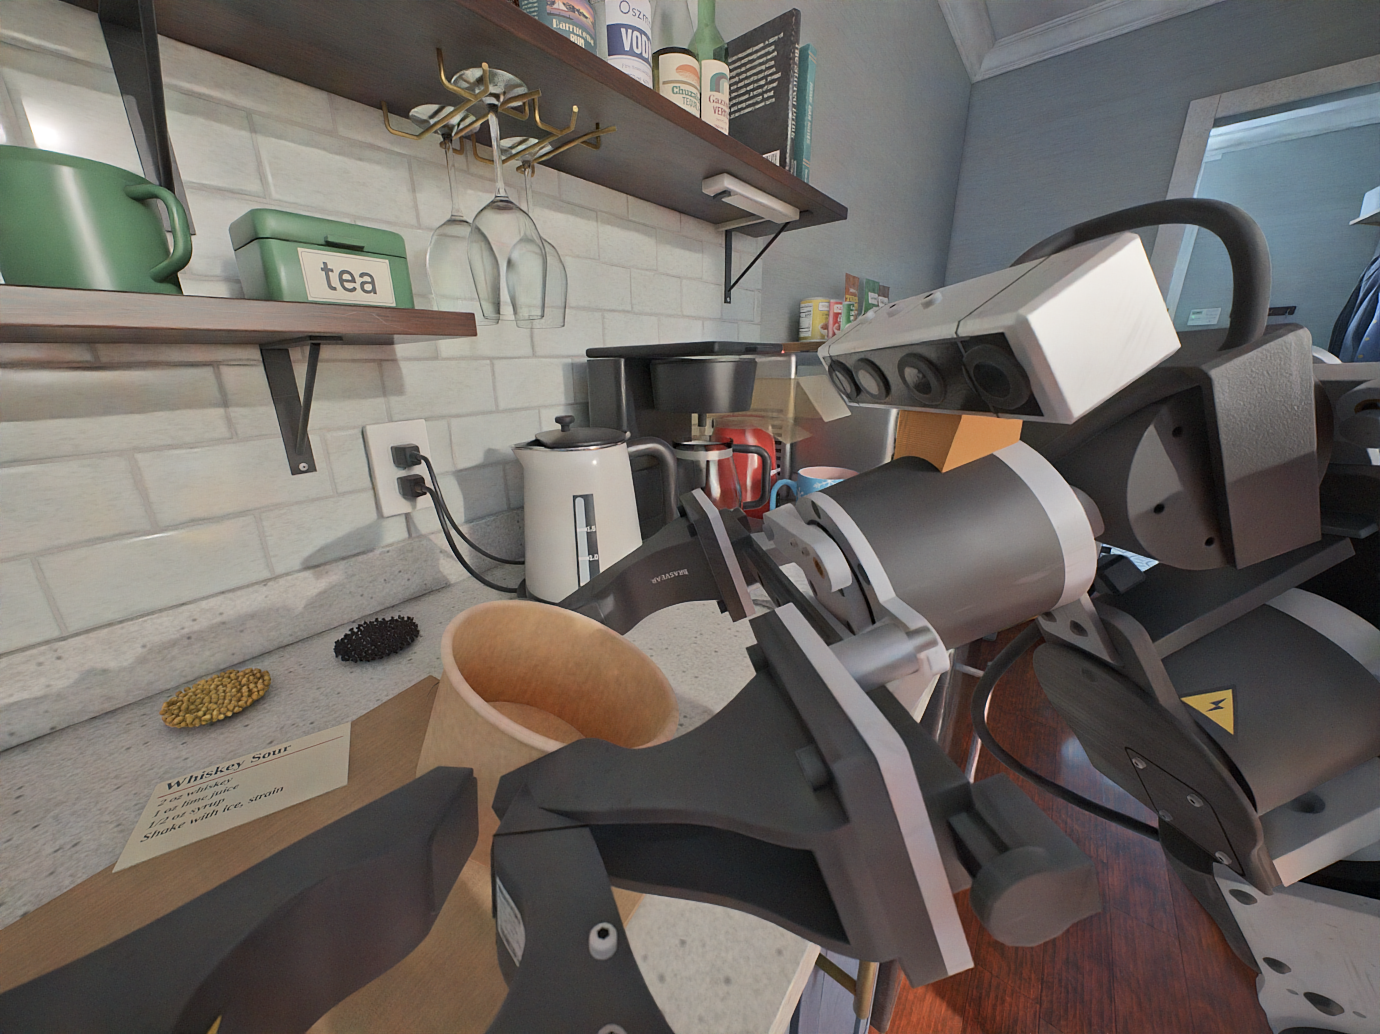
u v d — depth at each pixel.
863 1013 0.378
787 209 0.894
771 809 0.071
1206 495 0.125
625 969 0.062
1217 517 0.127
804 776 0.073
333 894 0.077
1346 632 0.135
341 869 0.078
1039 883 0.059
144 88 0.402
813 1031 0.450
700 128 0.617
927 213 2.225
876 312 0.158
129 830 0.329
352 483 0.578
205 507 0.480
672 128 0.593
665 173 0.735
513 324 0.704
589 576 0.548
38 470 0.398
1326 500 0.140
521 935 0.073
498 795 0.102
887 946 0.070
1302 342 0.104
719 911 0.271
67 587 0.420
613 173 0.730
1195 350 0.118
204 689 0.454
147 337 0.358
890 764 0.062
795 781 0.073
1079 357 0.087
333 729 0.407
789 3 1.110
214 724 0.426
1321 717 0.125
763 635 0.095
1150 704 0.133
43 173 0.285
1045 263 0.096
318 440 0.545
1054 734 1.554
